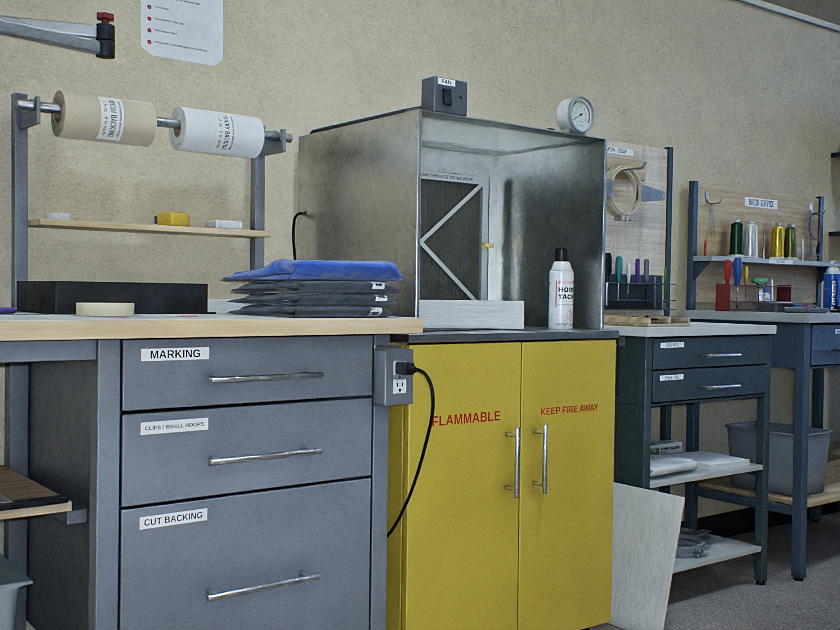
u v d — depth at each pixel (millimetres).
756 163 3935
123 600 1743
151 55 2390
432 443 2219
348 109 2742
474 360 2288
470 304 2482
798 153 4113
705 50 3712
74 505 1851
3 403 2206
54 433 2025
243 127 2326
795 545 3307
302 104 2652
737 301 3525
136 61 2368
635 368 2888
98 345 1702
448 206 2771
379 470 2075
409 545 2187
